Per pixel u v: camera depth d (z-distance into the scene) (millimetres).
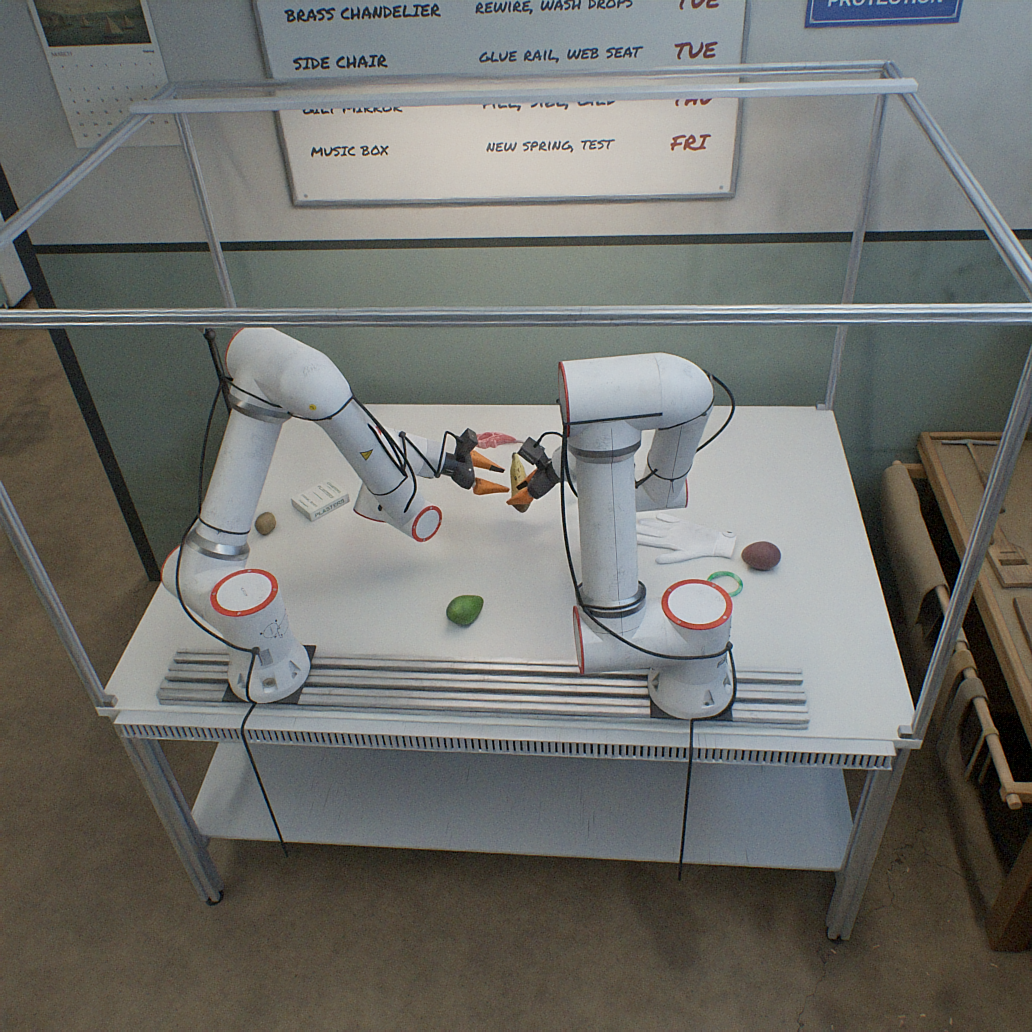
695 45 2035
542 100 1867
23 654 3007
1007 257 1310
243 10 2082
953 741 2572
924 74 2045
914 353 2457
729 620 1620
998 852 2326
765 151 2174
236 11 2085
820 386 2541
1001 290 2331
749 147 2171
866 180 2094
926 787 2471
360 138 2221
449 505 2265
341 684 1837
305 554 2163
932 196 2205
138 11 2097
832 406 2459
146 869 2421
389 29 2068
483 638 1940
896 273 2327
